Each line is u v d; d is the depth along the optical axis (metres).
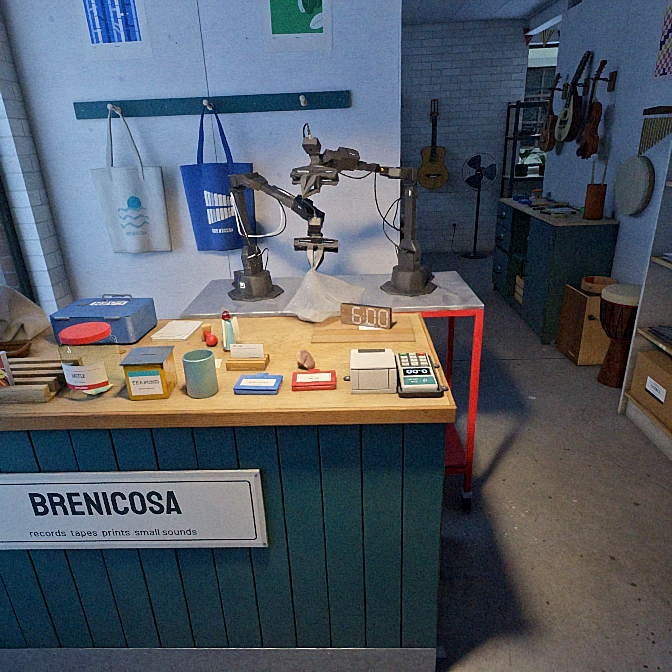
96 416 1.104
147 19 2.142
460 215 6.260
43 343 1.515
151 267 2.547
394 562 1.271
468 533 1.939
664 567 1.759
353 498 1.199
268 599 1.332
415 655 1.389
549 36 5.509
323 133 2.287
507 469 2.293
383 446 1.143
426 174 5.957
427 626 1.353
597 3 3.496
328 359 1.325
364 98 2.228
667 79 2.739
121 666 1.442
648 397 2.450
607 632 1.543
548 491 2.145
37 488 1.206
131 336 1.461
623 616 1.591
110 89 2.247
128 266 2.549
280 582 1.308
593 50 3.566
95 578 1.324
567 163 4.039
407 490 1.188
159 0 2.115
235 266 2.531
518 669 1.448
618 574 1.739
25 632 1.405
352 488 1.188
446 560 1.822
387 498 1.197
